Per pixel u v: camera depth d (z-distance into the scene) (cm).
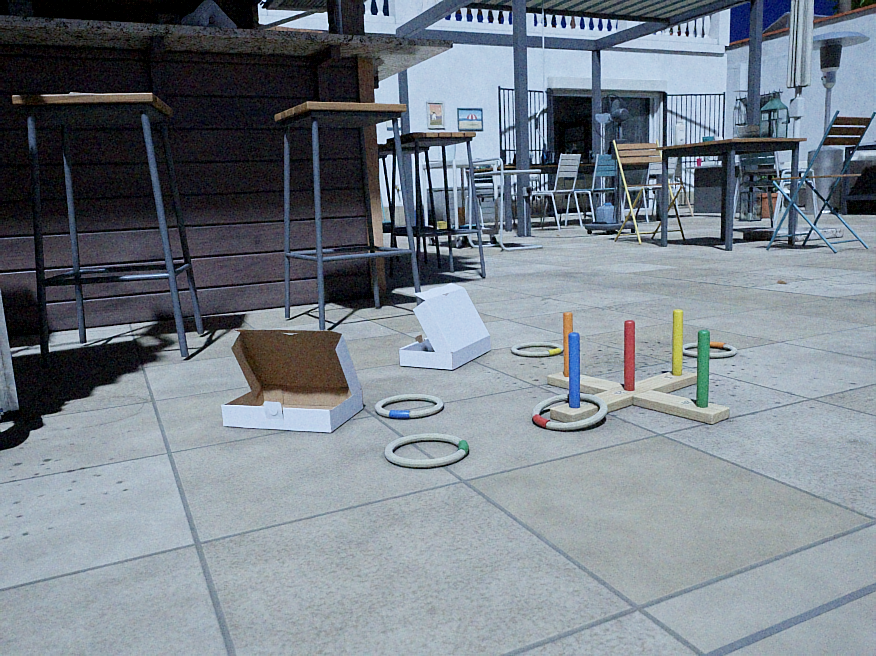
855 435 122.9
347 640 72.1
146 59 270.2
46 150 259.8
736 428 129.1
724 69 1371.2
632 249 514.1
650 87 1280.3
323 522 98.9
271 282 302.8
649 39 1286.2
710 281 325.9
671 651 68.1
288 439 134.4
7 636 75.5
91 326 274.6
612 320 240.6
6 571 89.3
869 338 196.1
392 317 267.3
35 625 77.3
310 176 302.8
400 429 137.2
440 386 167.0
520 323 242.9
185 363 204.5
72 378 192.4
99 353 224.8
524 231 715.9
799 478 106.2
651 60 1293.6
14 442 140.2
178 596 81.8
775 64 1444.9
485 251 557.5
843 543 86.7
